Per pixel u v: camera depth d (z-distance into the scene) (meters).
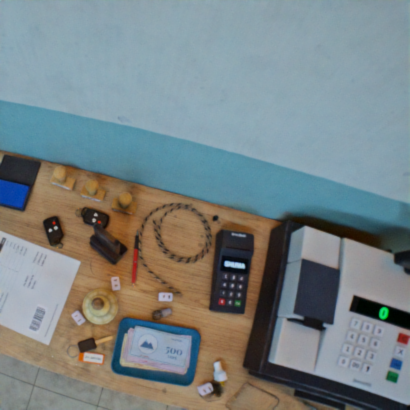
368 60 0.309
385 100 0.347
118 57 0.439
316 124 0.431
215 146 0.575
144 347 0.679
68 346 0.691
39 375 1.460
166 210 0.799
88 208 0.792
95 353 0.682
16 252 0.768
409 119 0.360
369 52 0.300
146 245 0.769
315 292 0.560
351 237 0.739
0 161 0.858
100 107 0.568
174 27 0.362
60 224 0.792
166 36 0.379
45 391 1.433
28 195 0.808
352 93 0.356
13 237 0.782
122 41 0.408
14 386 1.441
